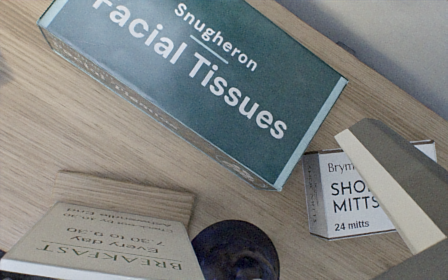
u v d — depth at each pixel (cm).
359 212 41.5
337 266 45.0
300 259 44.2
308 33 46.1
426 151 43.7
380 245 46.3
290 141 37.3
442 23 38.5
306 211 44.7
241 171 39.3
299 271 44.0
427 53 43.5
